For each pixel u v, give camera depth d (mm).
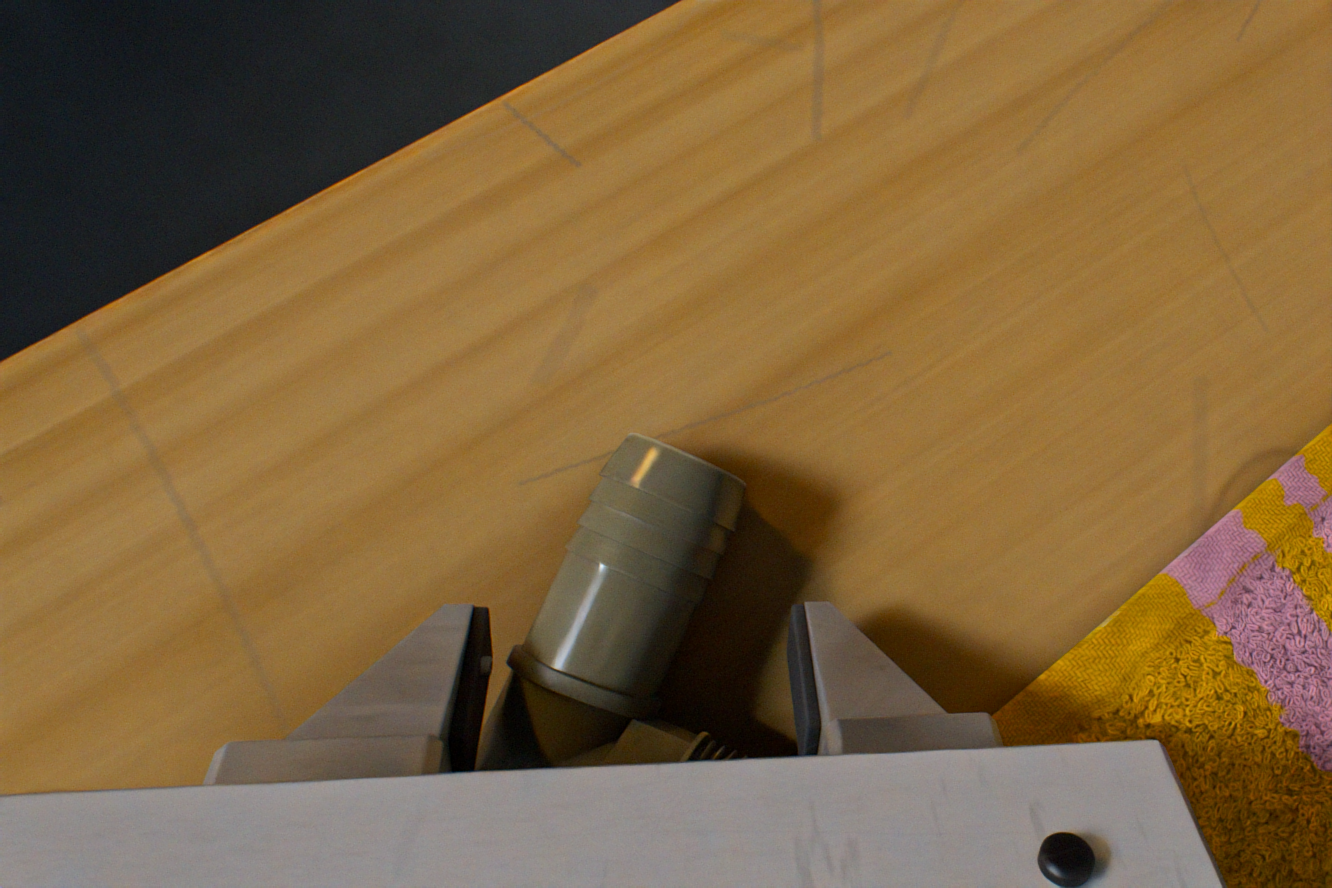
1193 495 200
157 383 172
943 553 191
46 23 991
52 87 988
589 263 184
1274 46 210
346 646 174
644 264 186
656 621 163
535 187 184
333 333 177
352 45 1036
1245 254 205
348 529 175
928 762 126
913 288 194
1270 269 206
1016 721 187
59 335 170
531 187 184
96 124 992
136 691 168
